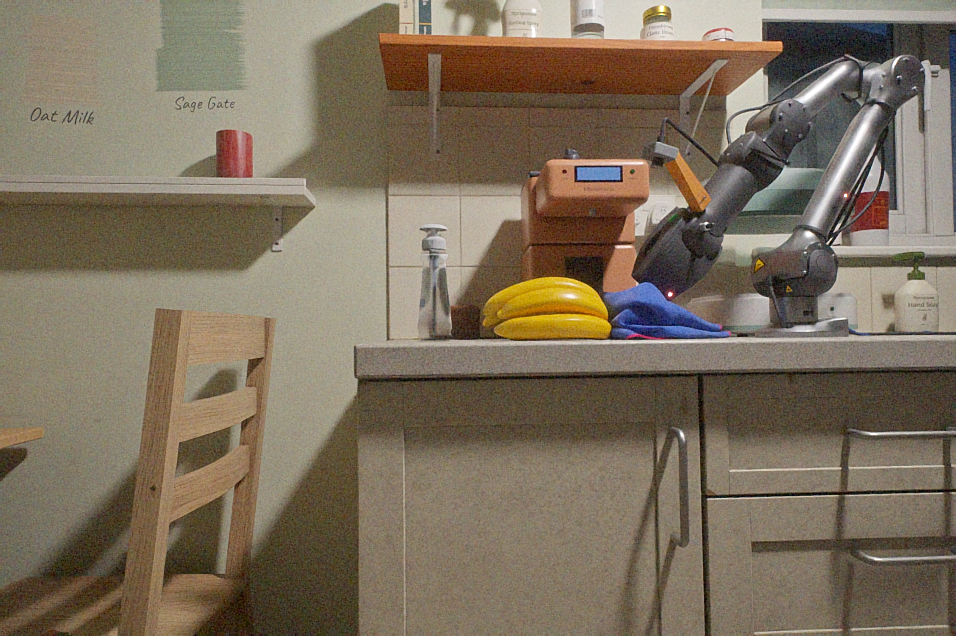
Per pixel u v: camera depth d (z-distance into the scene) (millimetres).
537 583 742
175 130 1291
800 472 767
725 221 887
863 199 1446
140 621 809
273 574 1280
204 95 1298
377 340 1310
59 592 1131
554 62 1194
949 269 1402
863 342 760
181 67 1296
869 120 961
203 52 1300
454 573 735
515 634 738
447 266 1319
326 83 1317
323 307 1303
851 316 1089
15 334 1256
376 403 731
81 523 1255
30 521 1248
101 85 1283
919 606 776
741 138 917
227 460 1037
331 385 1300
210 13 1303
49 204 1261
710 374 767
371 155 1320
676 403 758
